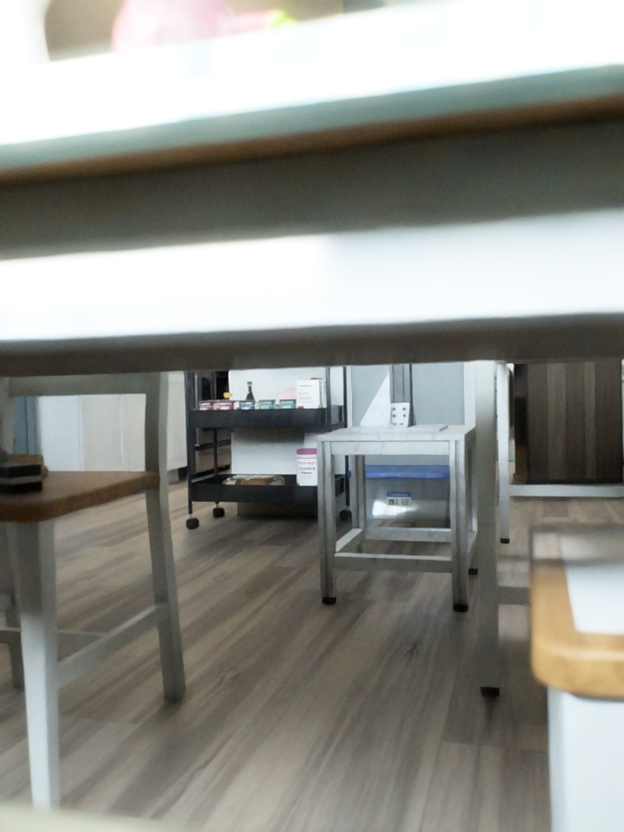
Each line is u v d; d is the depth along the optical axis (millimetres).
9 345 1295
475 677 1564
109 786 1167
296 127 336
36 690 1067
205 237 397
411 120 338
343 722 1370
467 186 360
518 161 354
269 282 389
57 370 1272
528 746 1261
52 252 422
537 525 783
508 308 358
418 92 302
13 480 1145
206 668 1655
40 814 223
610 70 285
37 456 1364
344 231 377
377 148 371
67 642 1289
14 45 428
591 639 433
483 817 1058
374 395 3493
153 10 382
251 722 1380
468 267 362
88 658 1190
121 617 2048
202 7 388
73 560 2769
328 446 2098
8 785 1178
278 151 377
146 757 1257
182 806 1106
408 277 370
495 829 1029
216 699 1487
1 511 1047
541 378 4482
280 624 1951
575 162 347
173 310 404
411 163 367
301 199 382
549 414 4488
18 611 1560
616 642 427
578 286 349
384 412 2245
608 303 346
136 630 1339
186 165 396
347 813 1077
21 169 396
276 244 387
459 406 3391
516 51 284
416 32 293
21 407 3727
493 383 1435
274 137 356
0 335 434
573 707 425
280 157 385
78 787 1167
